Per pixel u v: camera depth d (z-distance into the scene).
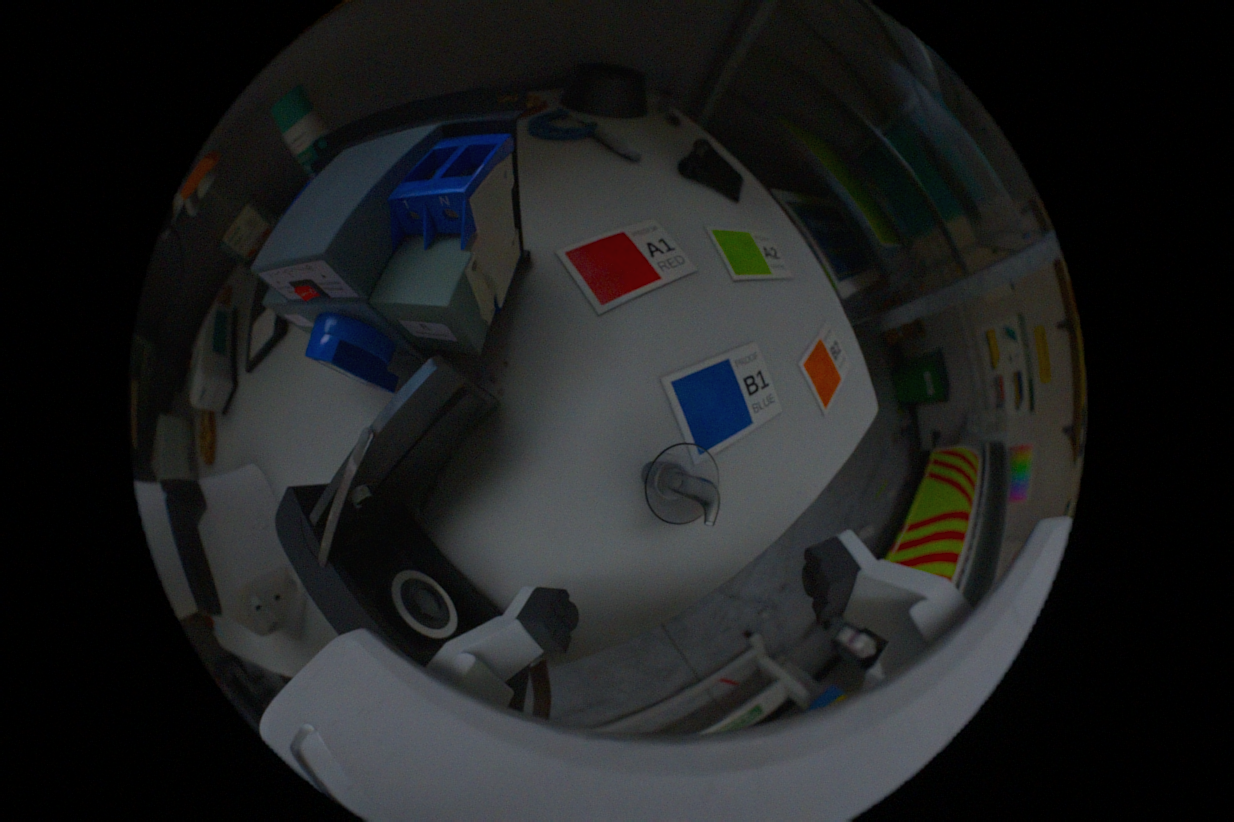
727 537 0.181
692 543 0.175
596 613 0.157
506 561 0.152
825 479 0.207
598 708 0.868
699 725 0.918
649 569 0.168
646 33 0.135
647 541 0.170
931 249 0.831
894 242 0.291
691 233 0.210
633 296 0.188
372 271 0.066
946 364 1.105
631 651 0.965
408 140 0.052
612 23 0.110
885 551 0.999
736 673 1.026
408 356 0.127
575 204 0.194
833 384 0.220
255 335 0.106
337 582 0.056
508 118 0.062
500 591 0.148
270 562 0.071
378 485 0.094
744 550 0.182
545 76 0.201
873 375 1.537
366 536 0.100
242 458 0.095
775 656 1.077
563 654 0.147
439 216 0.070
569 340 0.178
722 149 0.256
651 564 0.168
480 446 0.160
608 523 0.167
